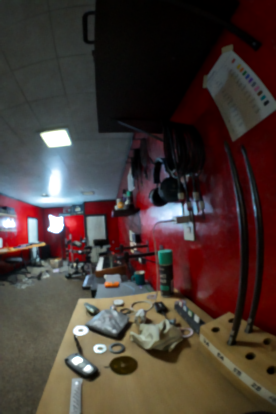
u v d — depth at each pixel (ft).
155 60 0.894
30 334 2.748
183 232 1.721
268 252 0.574
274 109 0.423
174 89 1.253
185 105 1.365
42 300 5.454
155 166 2.016
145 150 3.222
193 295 1.397
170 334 0.777
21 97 2.134
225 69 0.651
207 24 0.421
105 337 0.887
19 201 11.462
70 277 9.303
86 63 1.817
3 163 4.726
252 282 0.654
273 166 0.539
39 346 2.321
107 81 1.125
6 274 7.771
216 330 0.595
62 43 1.257
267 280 0.536
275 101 0.394
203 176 1.268
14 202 10.579
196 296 1.333
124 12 0.412
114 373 0.477
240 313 0.433
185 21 0.448
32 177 6.928
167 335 0.773
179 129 1.155
